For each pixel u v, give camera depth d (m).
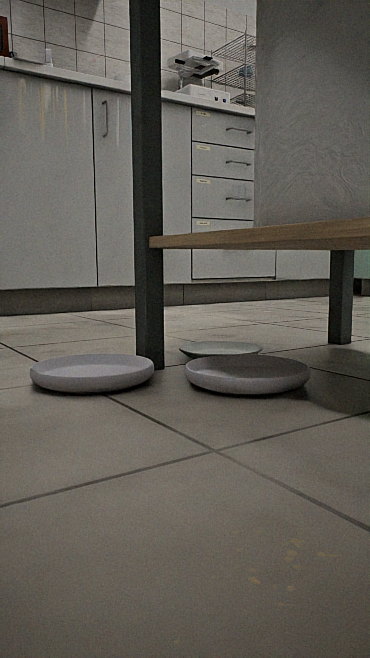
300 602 0.299
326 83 0.708
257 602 0.299
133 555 0.347
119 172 2.026
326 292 2.850
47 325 1.620
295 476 0.472
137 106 0.876
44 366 0.874
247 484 0.455
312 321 1.678
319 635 0.273
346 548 0.354
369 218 0.521
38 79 1.823
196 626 0.280
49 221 1.894
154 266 0.909
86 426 0.619
